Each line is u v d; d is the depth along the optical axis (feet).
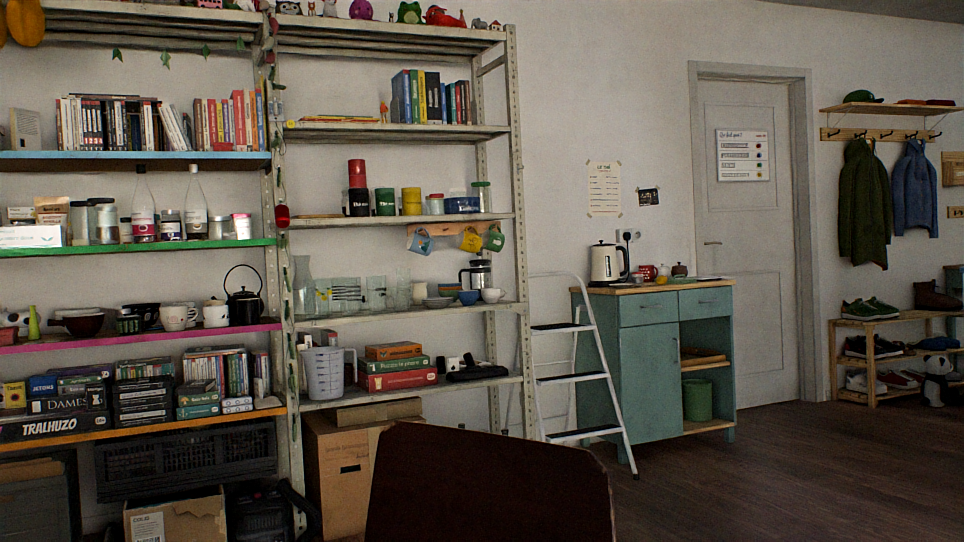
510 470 3.176
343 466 9.269
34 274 9.592
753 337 14.978
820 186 15.203
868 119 15.746
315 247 11.051
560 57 12.705
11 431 7.915
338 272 11.195
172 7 8.449
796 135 15.226
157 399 8.453
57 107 8.078
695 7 13.860
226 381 10.562
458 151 11.962
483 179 11.352
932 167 16.041
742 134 14.755
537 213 12.557
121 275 10.002
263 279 10.753
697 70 13.859
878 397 14.524
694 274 13.918
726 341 12.600
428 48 10.578
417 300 10.650
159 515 8.123
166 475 8.452
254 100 9.068
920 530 8.577
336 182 11.168
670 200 13.676
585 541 2.852
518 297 10.309
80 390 8.445
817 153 15.159
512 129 10.203
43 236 8.097
